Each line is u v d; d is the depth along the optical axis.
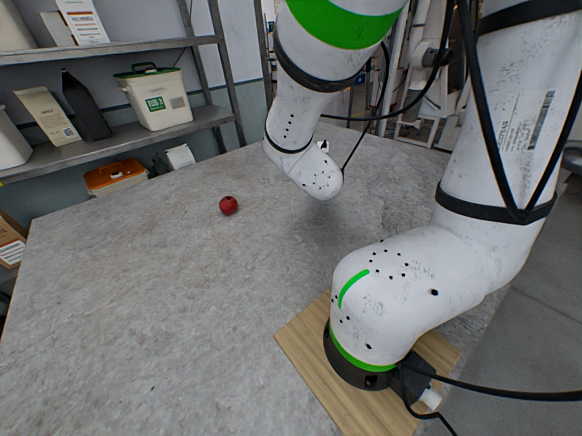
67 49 0.841
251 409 0.385
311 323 0.481
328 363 0.420
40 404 0.415
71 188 1.384
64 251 0.743
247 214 0.821
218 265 0.642
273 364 0.436
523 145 0.241
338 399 0.378
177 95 1.195
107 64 1.236
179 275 0.625
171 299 0.567
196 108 1.572
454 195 0.305
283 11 0.225
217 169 1.138
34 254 0.743
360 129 3.668
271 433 0.360
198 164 1.205
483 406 0.936
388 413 0.359
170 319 0.525
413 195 0.830
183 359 0.456
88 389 0.428
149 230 0.794
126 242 0.753
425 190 0.849
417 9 2.019
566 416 0.894
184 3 1.283
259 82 1.814
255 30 1.620
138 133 1.200
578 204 1.851
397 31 2.018
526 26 0.205
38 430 0.386
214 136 1.788
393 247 0.305
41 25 1.045
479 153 0.268
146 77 1.071
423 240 0.308
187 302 0.557
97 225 0.843
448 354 0.416
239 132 1.421
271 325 0.495
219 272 0.622
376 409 0.364
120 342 0.493
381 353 0.302
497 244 0.289
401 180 0.917
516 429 0.877
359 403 0.371
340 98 2.750
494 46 0.229
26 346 0.503
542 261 1.457
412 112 2.452
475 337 0.444
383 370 0.347
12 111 1.107
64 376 0.449
